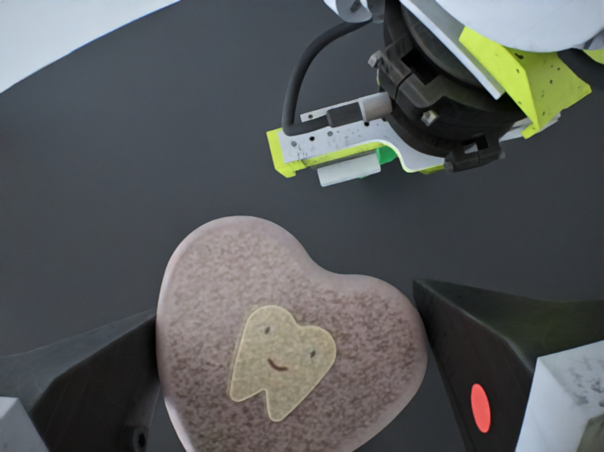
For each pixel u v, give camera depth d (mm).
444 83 105
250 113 465
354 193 411
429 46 102
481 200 381
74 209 486
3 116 588
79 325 437
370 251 391
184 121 483
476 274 363
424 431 334
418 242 383
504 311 62
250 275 87
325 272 89
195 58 511
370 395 84
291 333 85
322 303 87
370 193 407
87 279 451
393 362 85
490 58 90
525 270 354
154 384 84
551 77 85
